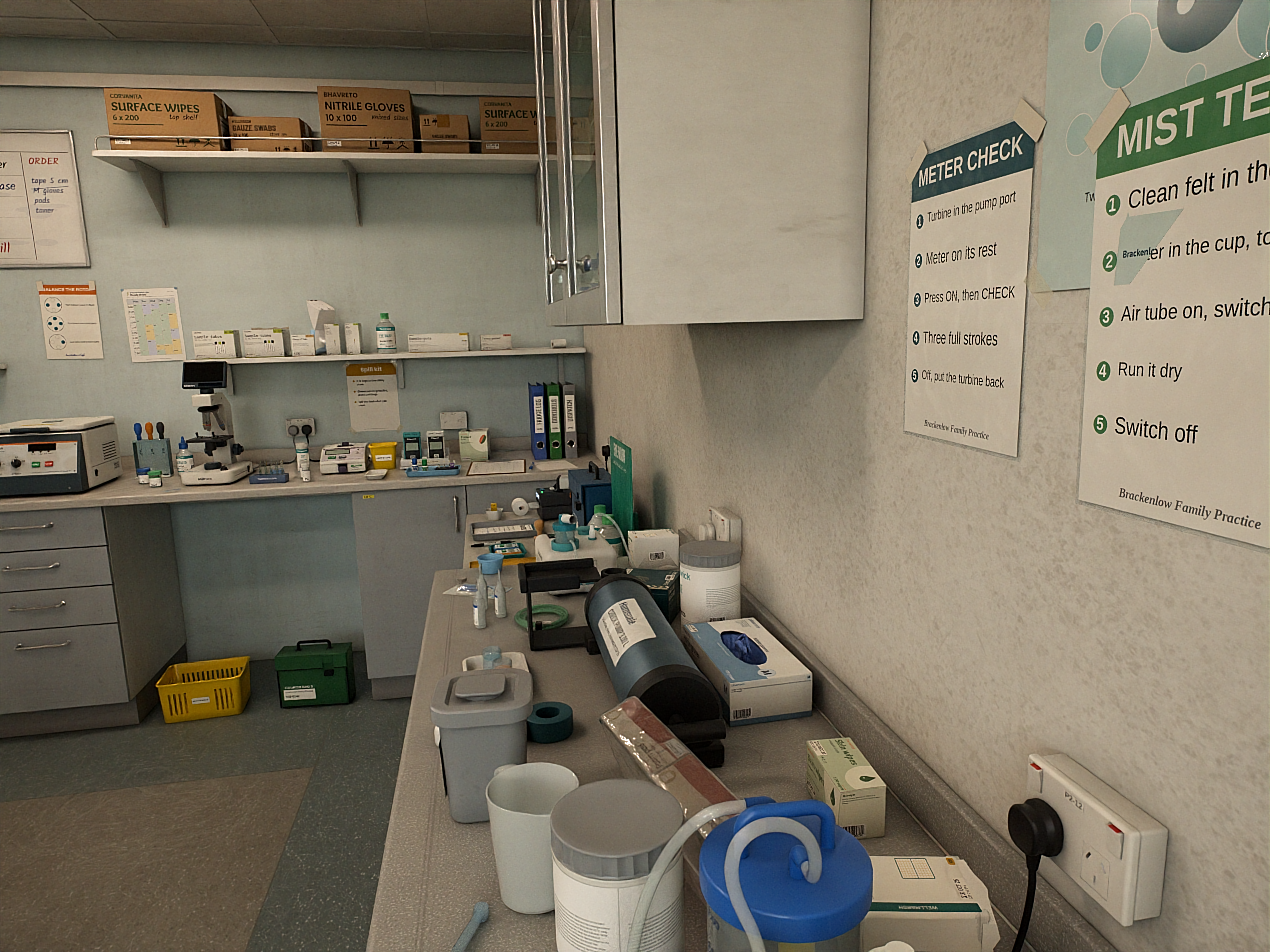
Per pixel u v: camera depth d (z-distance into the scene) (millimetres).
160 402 3510
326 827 2478
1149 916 605
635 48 918
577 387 3822
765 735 1123
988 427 779
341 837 2427
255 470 3401
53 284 3362
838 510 1130
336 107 3205
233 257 3467
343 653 3248
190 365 3125
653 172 944
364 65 3434
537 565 1491
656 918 631
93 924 2092
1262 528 508
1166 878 601
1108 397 627
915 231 887
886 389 976
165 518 3531
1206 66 528
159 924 2087
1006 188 732
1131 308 600
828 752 958
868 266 1002
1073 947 678
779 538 1367
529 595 1419
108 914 2127
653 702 1016
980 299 780
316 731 3077
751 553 1520
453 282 3644
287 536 3698
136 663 3165
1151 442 589
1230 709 540
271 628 3753
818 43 953
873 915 670
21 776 2812
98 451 3119
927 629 914
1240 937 542
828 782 912
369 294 3589
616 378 2929
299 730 3088
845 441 1095
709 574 1393
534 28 1687
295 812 2560
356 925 2065
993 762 805
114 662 3051
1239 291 514
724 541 1478
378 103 3232
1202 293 541
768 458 1398
